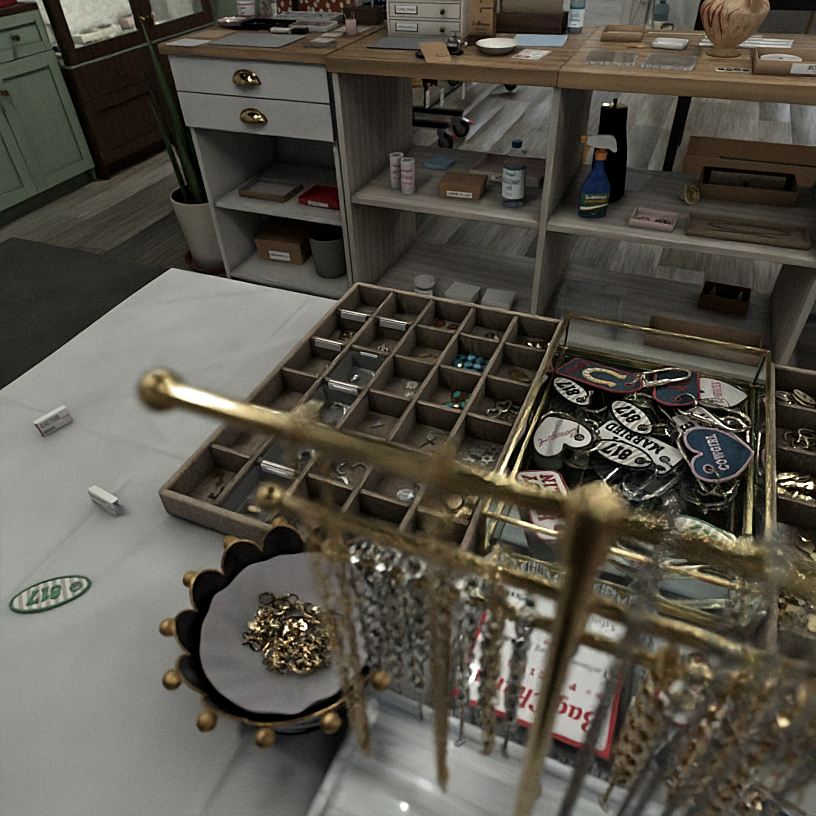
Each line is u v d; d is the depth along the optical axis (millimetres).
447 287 2304
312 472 516
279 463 515
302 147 2549
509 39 1724
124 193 3421
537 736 172
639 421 557
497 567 181
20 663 423
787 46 1633
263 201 2310
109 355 691
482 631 247
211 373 660
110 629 440
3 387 656
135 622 443
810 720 207
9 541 502
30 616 450
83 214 3227
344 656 248
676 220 1750
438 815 334
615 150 1709
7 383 661
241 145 2391
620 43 1733
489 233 2892
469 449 554
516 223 1844
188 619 386
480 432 558
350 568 256
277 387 616
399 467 125
